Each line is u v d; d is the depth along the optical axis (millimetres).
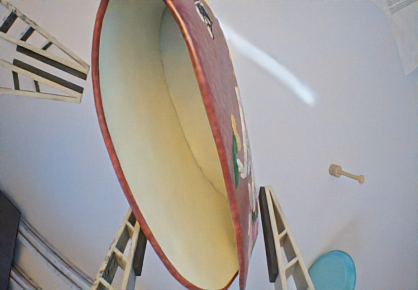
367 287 517
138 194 76
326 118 488
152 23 95
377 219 510
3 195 410
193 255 93
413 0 494
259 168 482
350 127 493
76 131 453
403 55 497
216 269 102
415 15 495
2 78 431
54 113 447
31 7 430
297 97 482
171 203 93
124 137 76
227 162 62
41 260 428
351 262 487
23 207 449
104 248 467
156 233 79
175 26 100
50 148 450
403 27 494
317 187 493
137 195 75
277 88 478
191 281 85
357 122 494
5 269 415
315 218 496
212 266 101
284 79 478
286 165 486
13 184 445
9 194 445
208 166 120
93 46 62
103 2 60
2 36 66
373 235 511
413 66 501
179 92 108
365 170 501
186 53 103
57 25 439
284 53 476
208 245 105
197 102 108
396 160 507
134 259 73
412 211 519
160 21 101
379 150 502
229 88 82
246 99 475
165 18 100
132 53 84
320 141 489
